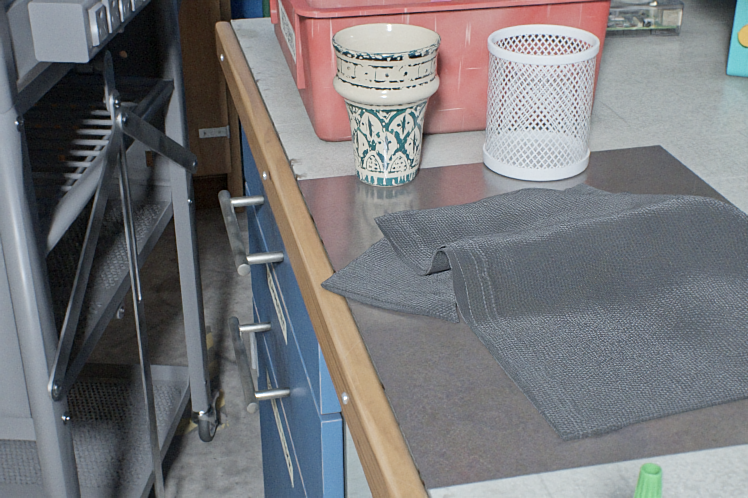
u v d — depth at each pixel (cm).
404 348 64.8
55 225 127.7
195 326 193.2
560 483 54.1
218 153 286.1
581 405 59.2
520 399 60.1
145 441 186.4
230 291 259.3
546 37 88.6
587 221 70.2
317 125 92.8
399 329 66.6
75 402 196.7
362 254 74.8
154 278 265.4
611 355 63.4
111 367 202.5
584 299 68.2
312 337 89.9
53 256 168.7
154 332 243.6
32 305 120.6
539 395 60.0
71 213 131.7
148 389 164.0
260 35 121.2
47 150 148.5
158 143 161.4
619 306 67.7
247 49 116.8
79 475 179.6
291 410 110.3
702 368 62.2
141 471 179.5
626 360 63.0
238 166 291.0
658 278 68.7
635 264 69.3
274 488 137.8
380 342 65.4
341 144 93.1
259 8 333.1
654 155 89.9
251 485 197.5
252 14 333.4
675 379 61.3
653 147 91.4
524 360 63.0
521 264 67.9
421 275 71.6
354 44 84.8
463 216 77.4
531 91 90.7
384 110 81.2
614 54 113.6
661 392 60.2
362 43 85.2
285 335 108.2
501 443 56.8
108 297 157.4
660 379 61.3
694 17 124.8
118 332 243.9
